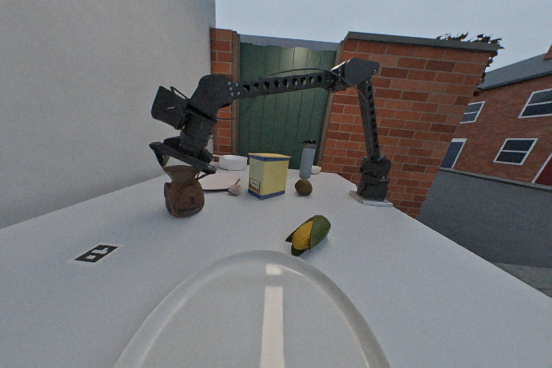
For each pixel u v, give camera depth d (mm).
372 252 351
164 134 816
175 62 839
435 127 1286
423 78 1182
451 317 227
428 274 304
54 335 167
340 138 1350
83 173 492
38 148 394
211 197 558
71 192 468
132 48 603
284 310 206
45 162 409
